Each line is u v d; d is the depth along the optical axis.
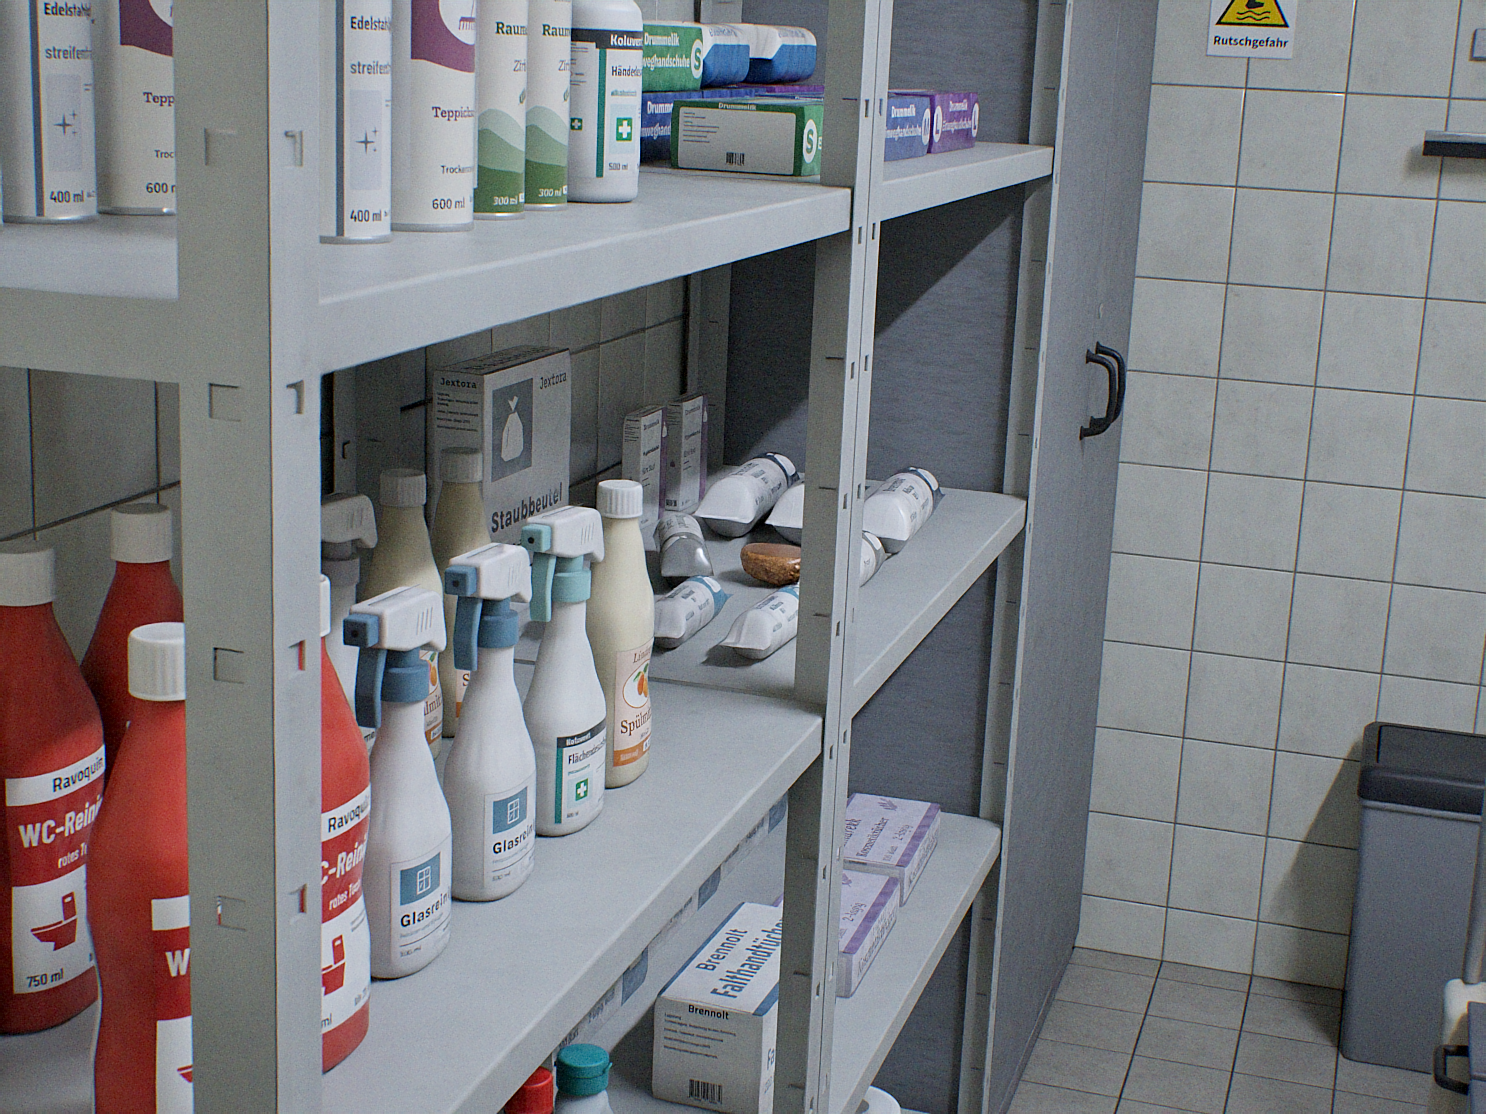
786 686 1.850
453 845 1.356
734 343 2.779
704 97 2.055
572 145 1.400
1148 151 3.436
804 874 1.846
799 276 2.734
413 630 1.223
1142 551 3.576
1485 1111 2.209
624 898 1.382
